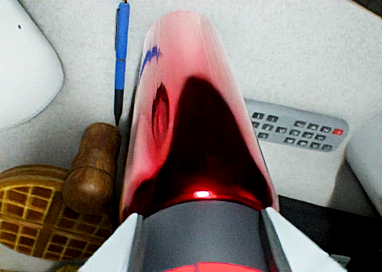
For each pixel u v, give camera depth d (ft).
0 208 1.188
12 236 1.319
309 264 0.244
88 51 0.925
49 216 1.246
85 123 1.097
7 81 0.674
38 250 1.414
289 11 0.879
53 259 1.448
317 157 1.273
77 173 0.891
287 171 1.318
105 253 0.273
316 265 0.242
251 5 0.864
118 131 1.115
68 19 0.860
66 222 1.269
